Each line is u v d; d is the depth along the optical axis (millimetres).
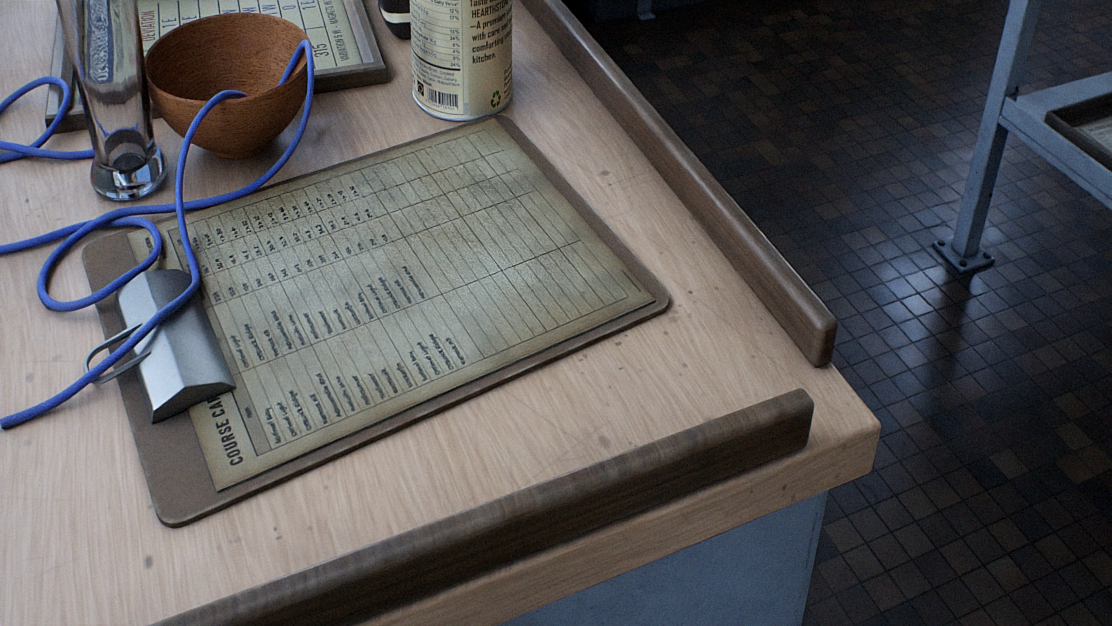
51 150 723
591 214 693
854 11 3274
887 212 2471
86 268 636
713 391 578
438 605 477
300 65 755
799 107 2823
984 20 3253
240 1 910
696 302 634
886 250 2361
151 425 543
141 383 560
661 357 597
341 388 564
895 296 2241
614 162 746
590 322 610
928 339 2141
